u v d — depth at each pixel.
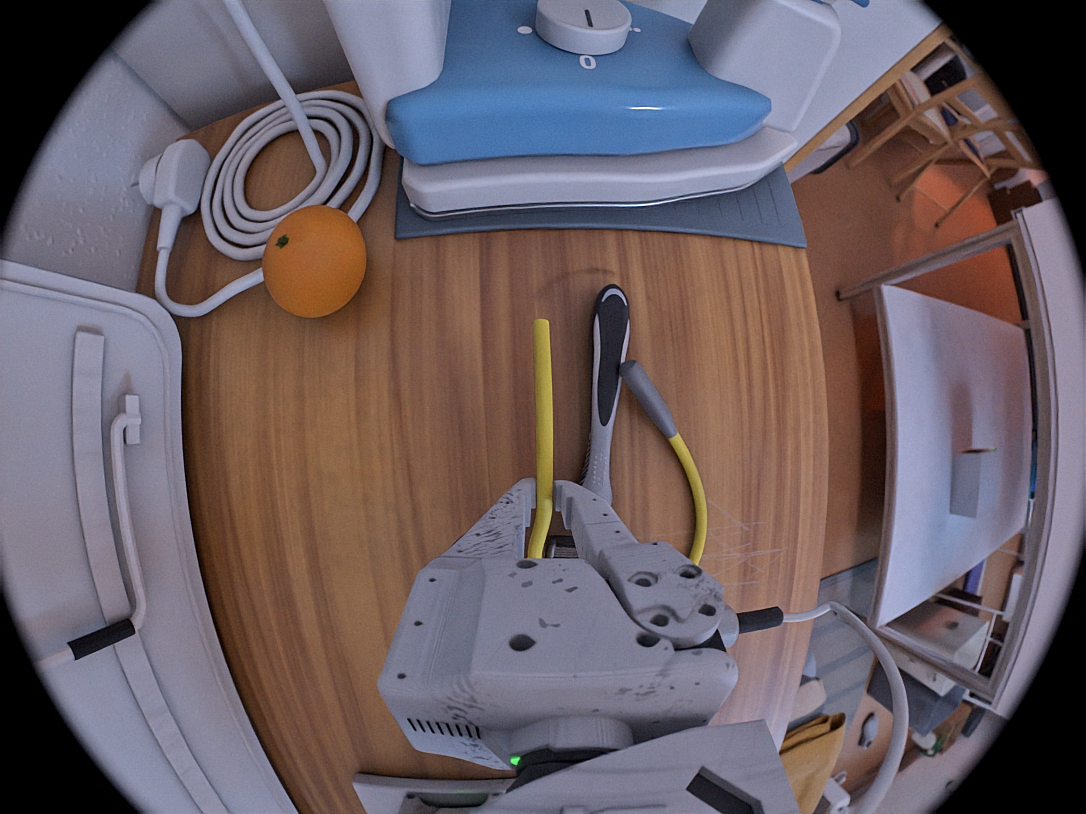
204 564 0.163
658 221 0.182
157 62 0.103
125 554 0.109
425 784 0.163
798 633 0.190
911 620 1.041
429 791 0.158
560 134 0.127
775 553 0.189
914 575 0.894
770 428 0.190
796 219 0.191
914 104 0.709
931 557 0.904
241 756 0.134
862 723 1.132
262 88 0.171
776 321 0.191
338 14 0.063
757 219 0.188
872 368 1.137
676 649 0.057
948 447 0.917
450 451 0.176
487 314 0.179
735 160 0.156
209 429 0.165
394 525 0.173
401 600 0.172
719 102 0.115
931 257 0.684
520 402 0.179
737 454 0.187
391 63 0.087
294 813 0.148
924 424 0.902
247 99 0.176
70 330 0.086
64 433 0.084
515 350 0.180
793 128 0.134
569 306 0.182
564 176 0.149
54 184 0.079
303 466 0.170
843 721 0.452
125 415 0.112
